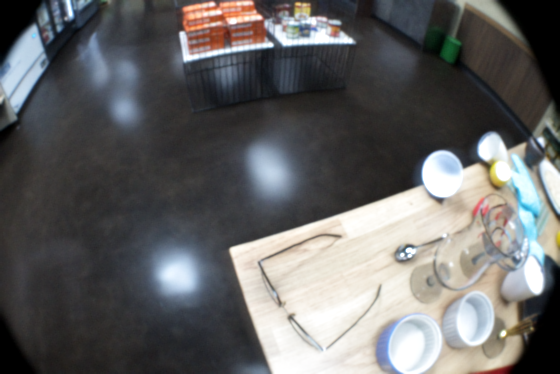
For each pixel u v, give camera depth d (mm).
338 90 2022
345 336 325
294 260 390
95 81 2170
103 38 2986
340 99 1949
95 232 1249
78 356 848
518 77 1858
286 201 1408
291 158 1578
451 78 2477
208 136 1666
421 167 1590
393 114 1893
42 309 942
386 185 1491
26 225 1220
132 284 1111
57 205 1328
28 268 1059
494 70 2203
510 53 1821
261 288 365
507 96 2153
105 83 2123
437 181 474
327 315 343
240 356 965
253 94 1937
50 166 1513
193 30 1374
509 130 2031
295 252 398
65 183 1428
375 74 2246
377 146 1672
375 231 420
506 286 318
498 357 266
